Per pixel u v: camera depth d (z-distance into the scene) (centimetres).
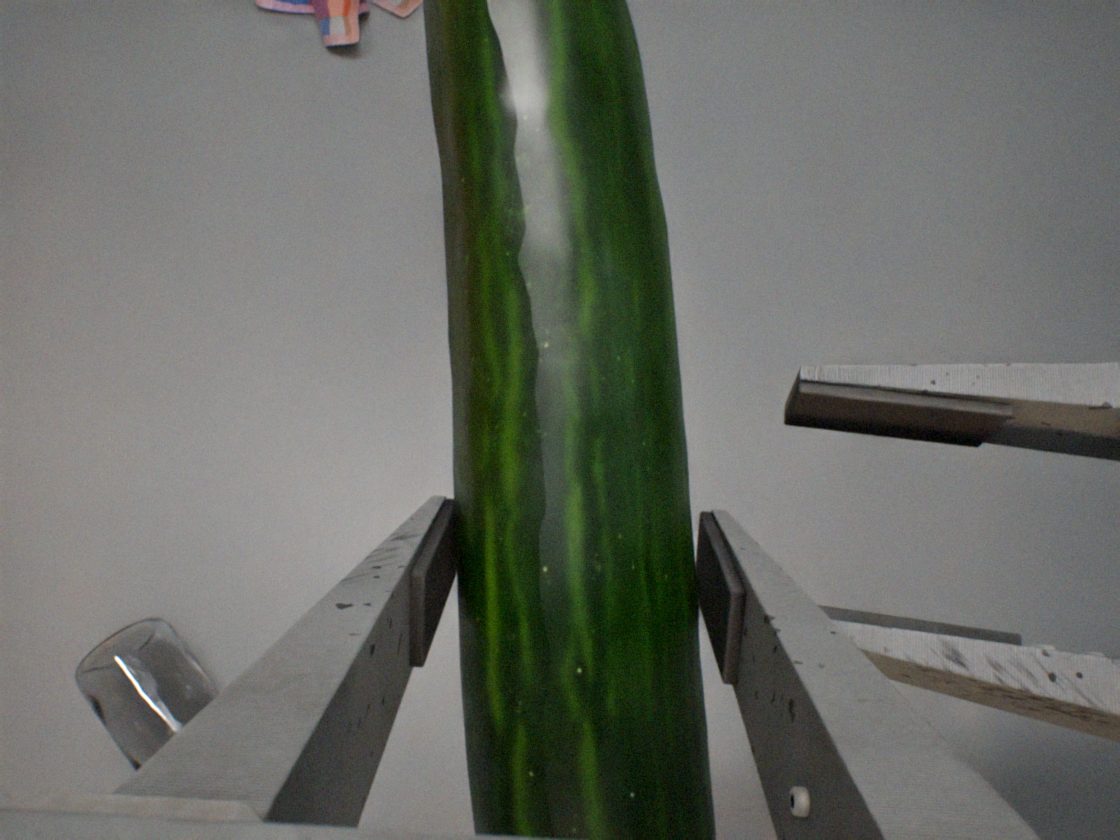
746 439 42.7
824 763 7.7
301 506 39.6
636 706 12.0
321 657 8.6
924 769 7.1
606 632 11.9
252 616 37.8
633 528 12.2
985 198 48.8
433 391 42.1
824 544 41.2
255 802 6.3
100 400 40.5
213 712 7.5
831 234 47.1
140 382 40.9
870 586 40.7
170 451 40.0
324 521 39.5
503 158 12.4
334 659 8.6
